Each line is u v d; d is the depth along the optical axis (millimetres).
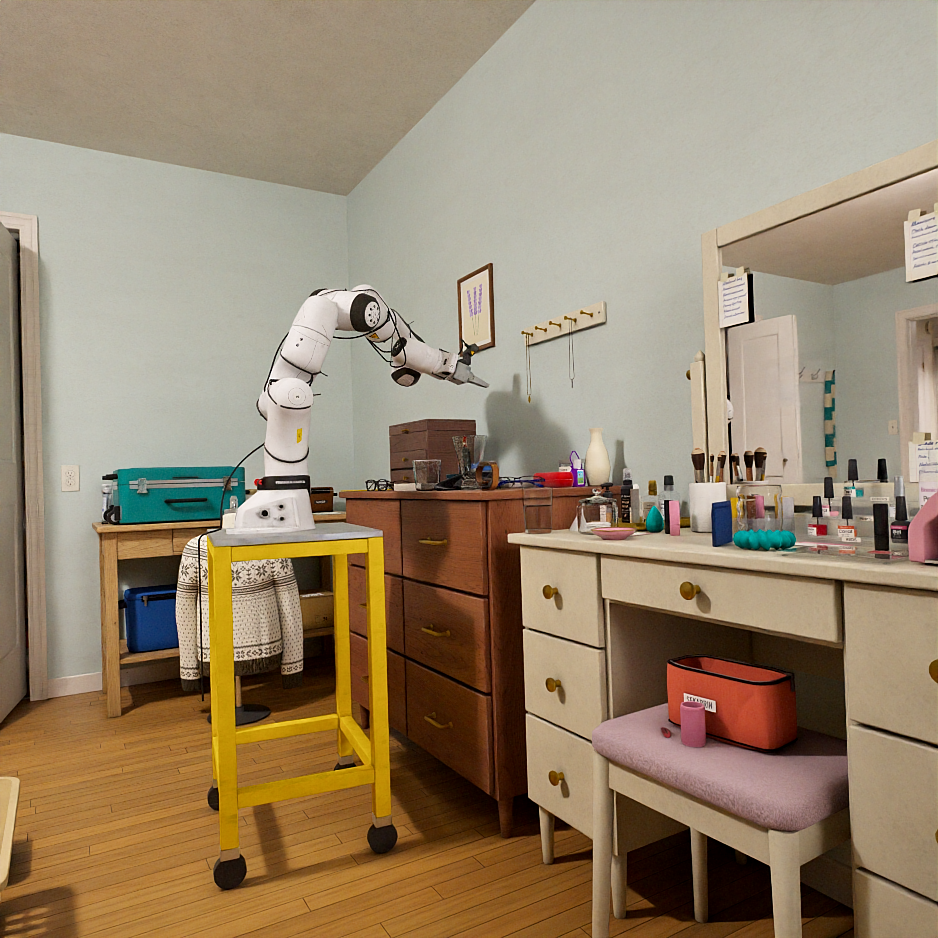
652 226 1870
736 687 1119
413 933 1388
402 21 2379
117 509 2813
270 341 3583
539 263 2308
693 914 1421
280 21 2360
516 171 2412
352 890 1541
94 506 3168
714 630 1540
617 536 1389
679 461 1805
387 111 2953
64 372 3123
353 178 3591
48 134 3056
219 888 1564
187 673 2704
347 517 2539
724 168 1666
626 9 1938
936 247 1183
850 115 1401
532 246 2340
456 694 1861
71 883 1603
